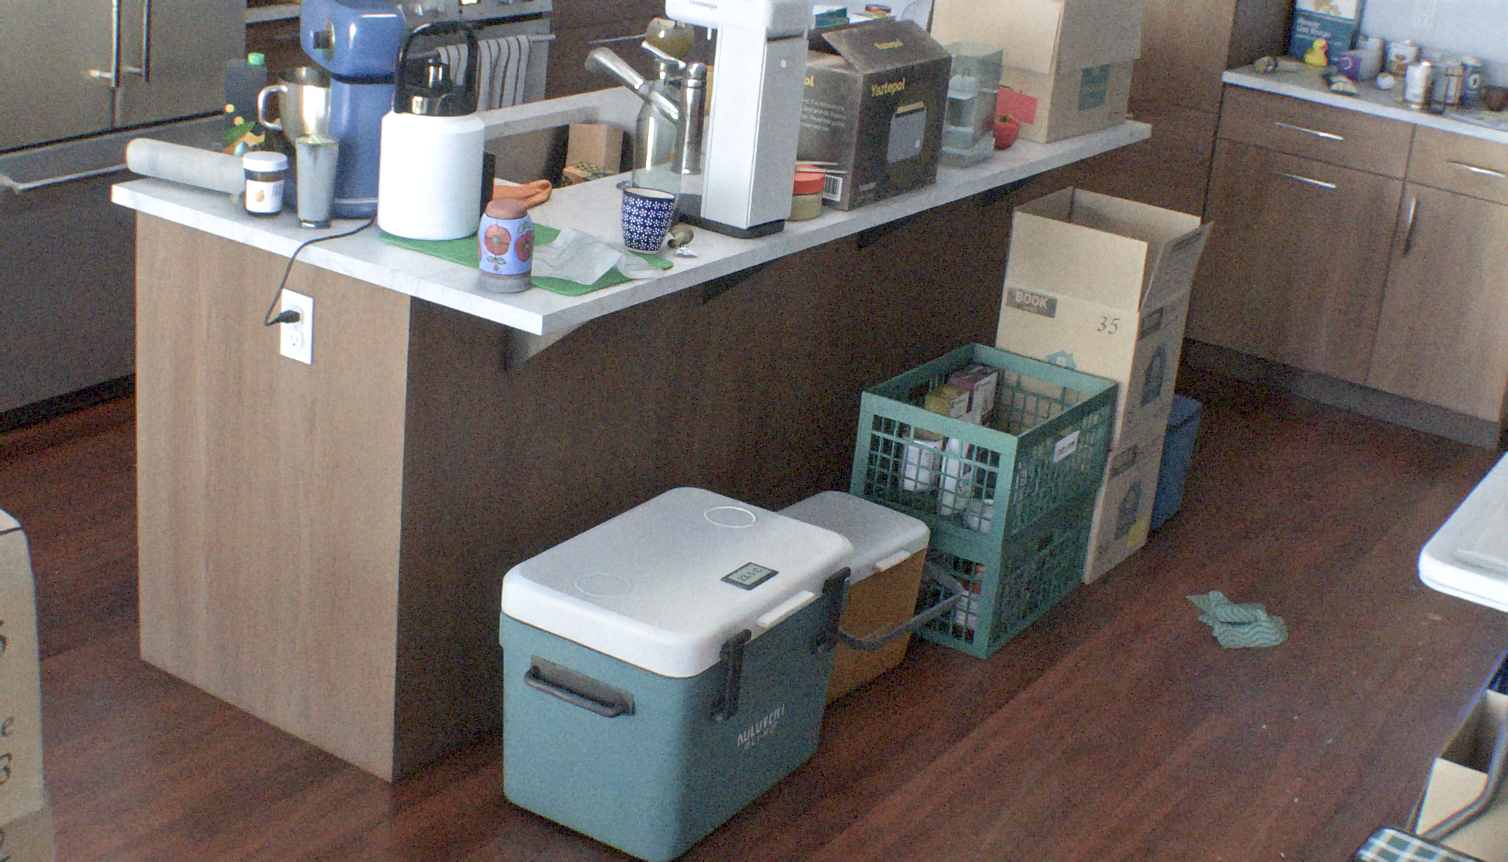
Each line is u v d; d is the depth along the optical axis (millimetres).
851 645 3693
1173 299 4426
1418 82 5457
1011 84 4455
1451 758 3276
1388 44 6013
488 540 3463
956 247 4712
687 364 3855
